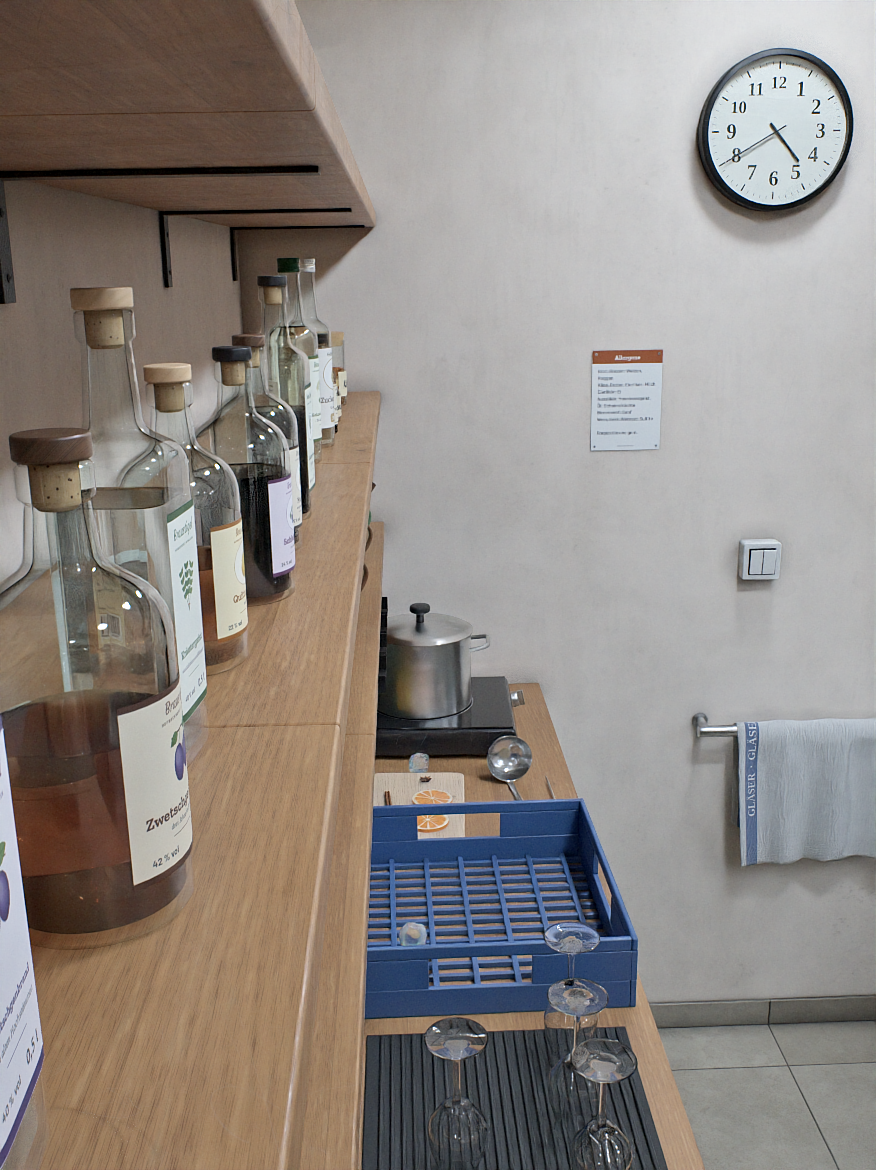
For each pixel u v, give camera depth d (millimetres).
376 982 1434
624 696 2619
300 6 2217
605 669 2600
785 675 2618
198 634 617
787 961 2819
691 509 2507
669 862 2736
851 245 2368
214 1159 340
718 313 2397
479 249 2348
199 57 425
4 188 938
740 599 2566
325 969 907
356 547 1079
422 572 2527
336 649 793
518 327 2392
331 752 625
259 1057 384
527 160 2305
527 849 1827
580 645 2583
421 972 1433
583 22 2240
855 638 2599
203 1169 337
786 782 2580
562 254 2356
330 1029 836
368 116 2274
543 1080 1321
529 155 2302
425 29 2234
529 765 2106
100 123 610
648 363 2418
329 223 2105
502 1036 1405
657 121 2293
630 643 2586
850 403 2456
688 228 2350
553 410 2441
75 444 422
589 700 2619
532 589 2545
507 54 2251
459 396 2426
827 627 2590
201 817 553
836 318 2407
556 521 2505
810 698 2635
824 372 2437
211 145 731
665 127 2296
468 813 1806
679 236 2353
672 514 2509
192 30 376
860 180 2335
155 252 1526
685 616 2573
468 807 1803
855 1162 2413
